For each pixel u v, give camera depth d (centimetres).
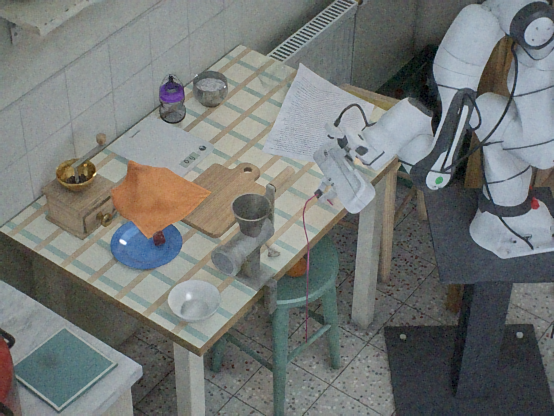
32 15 252.9
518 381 365.2
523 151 294.3
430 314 385.4
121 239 297.8
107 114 319.2
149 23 318.0
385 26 434.3
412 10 447.2
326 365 370.2
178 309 282.6
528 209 313.0
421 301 389.3
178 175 314.0
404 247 406.4
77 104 307.1
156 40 323.4
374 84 447.0
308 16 385.8
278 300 327.3
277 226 303.9
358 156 289.1
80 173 300.2
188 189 310.7
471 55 277.1
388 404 360.1
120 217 305.5
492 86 326.0
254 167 317.2
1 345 247.8
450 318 384.3
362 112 288.9
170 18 324.4
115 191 312.1
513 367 368.9
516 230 314.4
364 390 363.6
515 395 361.5
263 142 326.8
